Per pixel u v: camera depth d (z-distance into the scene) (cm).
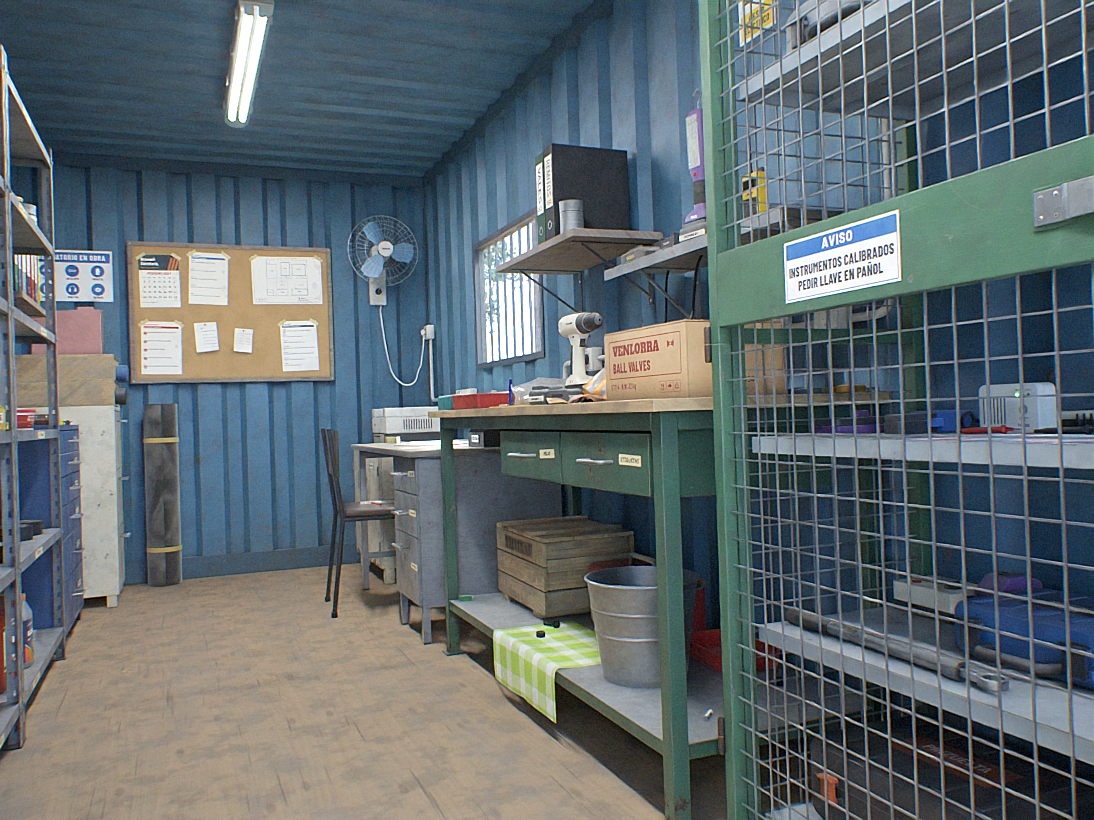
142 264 505.6
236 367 523.3
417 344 566.4
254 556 526.4
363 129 471.7
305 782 218.5
